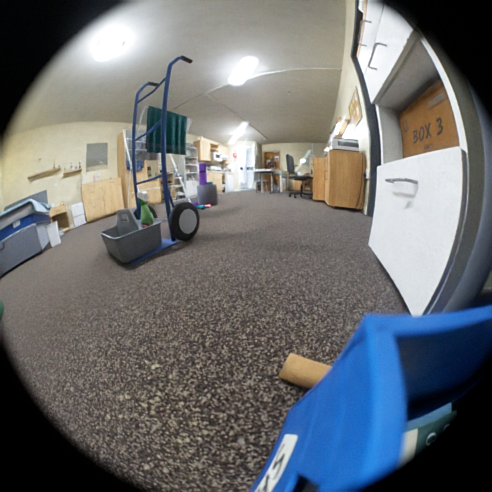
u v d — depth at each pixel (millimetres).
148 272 456
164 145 551
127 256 497
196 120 3543
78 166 1616
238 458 50
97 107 1178
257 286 398
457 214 74
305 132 4810
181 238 698
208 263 523
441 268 109
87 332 175
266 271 467
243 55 1170
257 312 309
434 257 131
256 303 336
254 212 1431
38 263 371
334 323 256
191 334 248
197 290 381
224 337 248
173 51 806
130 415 70
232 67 1462
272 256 562
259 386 158
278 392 146
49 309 157
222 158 6129
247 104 2903
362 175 1367
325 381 57
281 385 156
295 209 1573
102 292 320
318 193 2293
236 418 109
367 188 1343
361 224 989
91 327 193
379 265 436
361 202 1424
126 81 1004
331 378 52
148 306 306
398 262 261
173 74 1340
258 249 626
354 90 1018
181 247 668
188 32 529
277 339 240
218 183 5946
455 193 73
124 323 240
